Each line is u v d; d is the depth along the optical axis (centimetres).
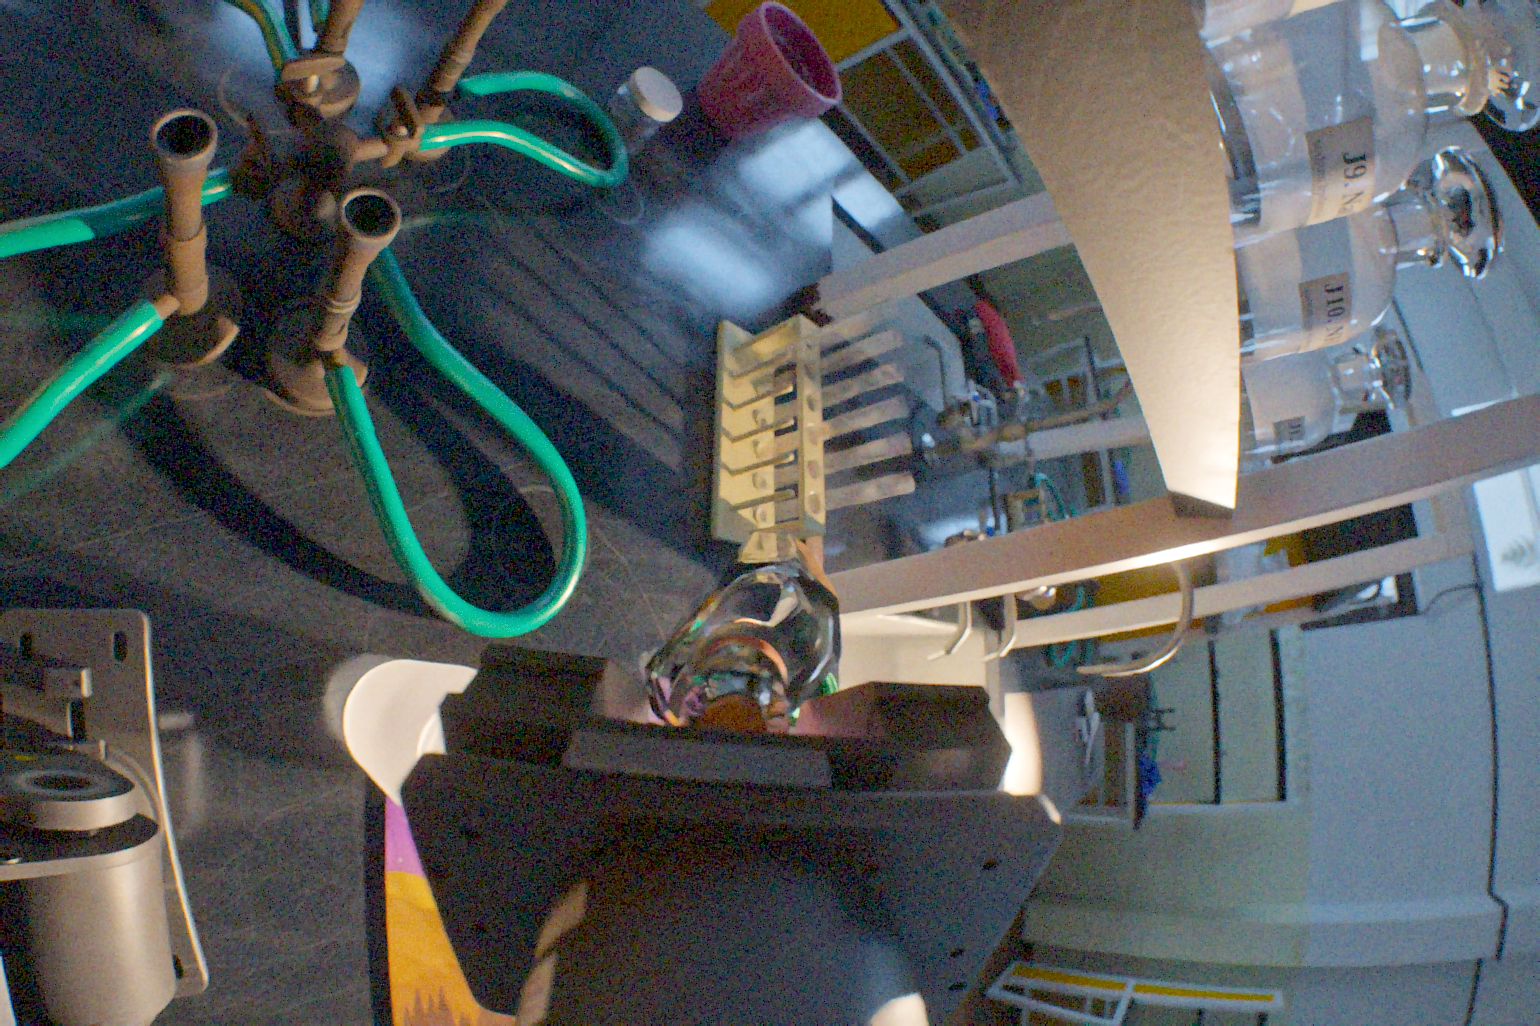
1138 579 161.5
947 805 7.8
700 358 50.3
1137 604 80.9
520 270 37.5
